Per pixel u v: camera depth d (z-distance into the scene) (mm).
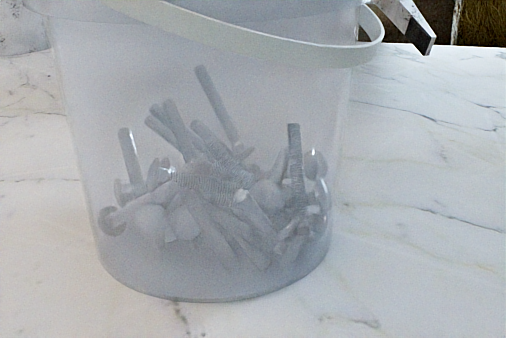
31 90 762
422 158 546
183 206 420
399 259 395
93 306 355
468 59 868
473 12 2537
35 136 613
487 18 2533
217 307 352
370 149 567
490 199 470
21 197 487
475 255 398
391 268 386
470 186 492
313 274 381
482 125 620
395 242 415
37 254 408
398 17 563
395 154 555
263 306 352
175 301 358
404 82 767
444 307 349
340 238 421
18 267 394
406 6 551
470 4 2526
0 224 447
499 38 2553
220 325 337
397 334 328
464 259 394
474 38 2579
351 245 412
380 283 371
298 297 360
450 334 327
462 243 412
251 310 349
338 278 377
